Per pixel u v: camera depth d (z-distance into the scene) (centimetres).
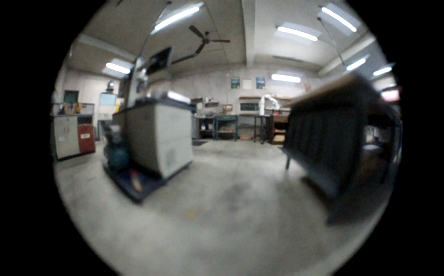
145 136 65.1
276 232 30.0
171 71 346.9
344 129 25.6
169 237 25.7
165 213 41.4
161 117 66.3
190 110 109.2
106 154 52.1
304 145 65.0
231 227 37.9
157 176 66.5
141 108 64.1
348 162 19.6
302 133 70.7
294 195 56.3
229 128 349.5
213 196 65.5
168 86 387.3
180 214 43.8
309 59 201.4
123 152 60.0
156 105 60.0
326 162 36.4
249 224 39.1
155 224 30.6
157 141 62.9
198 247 24.0
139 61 67.8
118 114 76.9
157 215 37.7
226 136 354.3
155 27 103.6
